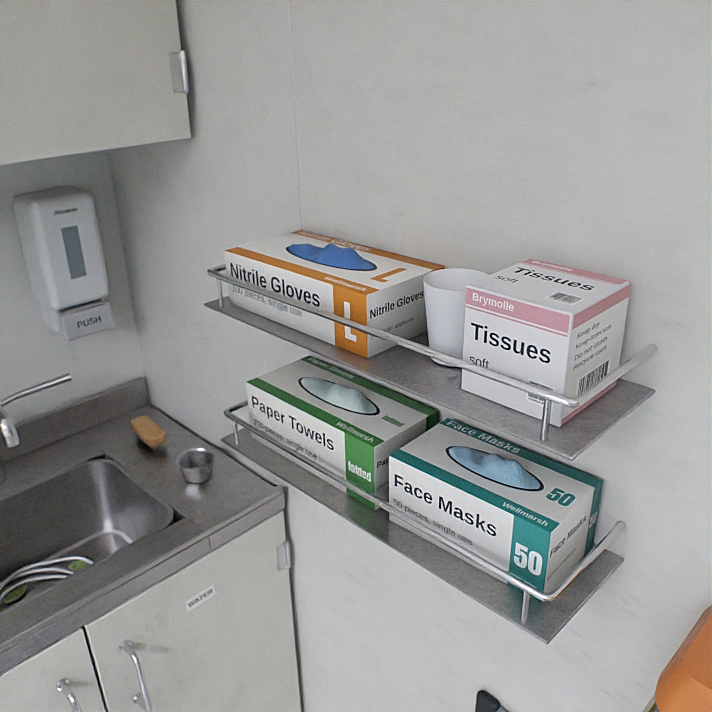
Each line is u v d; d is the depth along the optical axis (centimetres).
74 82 85.6
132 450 125.8
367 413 80.9
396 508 71.3
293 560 120.6
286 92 84.2
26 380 123.9
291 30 80.2
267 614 118.9
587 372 56.8
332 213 85.1
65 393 130.0
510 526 64.0
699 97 51.6
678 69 52.0
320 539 111.7
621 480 67.3
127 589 95.4
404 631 102.8
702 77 51.0
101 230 126.0
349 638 115.2
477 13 62.6
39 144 84.8
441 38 66.1
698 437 60.2
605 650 75.6
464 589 66.5
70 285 115.0
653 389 61.5
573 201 61.7
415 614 99.4
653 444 63.6
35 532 118.3
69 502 121.7
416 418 79.6
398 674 107.8
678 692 52.9
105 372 134.8
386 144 75.4
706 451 60.1
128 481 118.9
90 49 85.8
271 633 121.2
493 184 67.2
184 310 120.3
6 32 78.6
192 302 117.3
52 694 91.4
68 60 84.3
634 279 59.9
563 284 57.6
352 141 78.9
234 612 112.7
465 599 90.2
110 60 88.0
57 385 116.0
